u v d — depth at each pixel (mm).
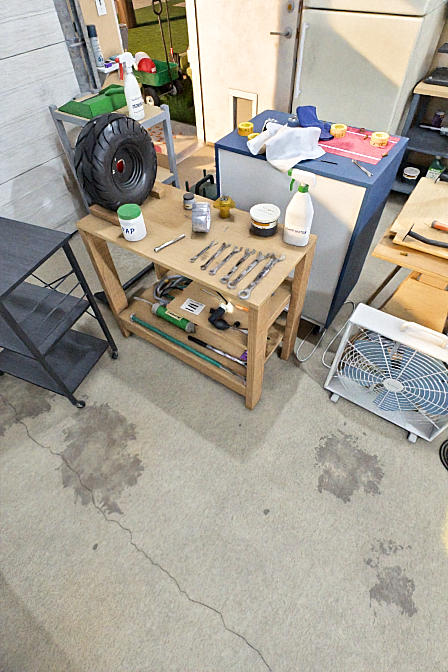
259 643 1173
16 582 1302
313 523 1393
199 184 1928
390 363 1413
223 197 1398
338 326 2028
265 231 1324
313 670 1128
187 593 1264
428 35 2038
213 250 1305
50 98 2129
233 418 1687
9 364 1791
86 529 1405
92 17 2176
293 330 1705
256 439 1618
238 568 1307
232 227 1393
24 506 1467
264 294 1150
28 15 1860
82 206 2636
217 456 1574
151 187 1492
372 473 1506
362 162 1343
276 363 1880
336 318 2067
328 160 1362
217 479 1511
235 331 1380
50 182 2353
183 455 1582
